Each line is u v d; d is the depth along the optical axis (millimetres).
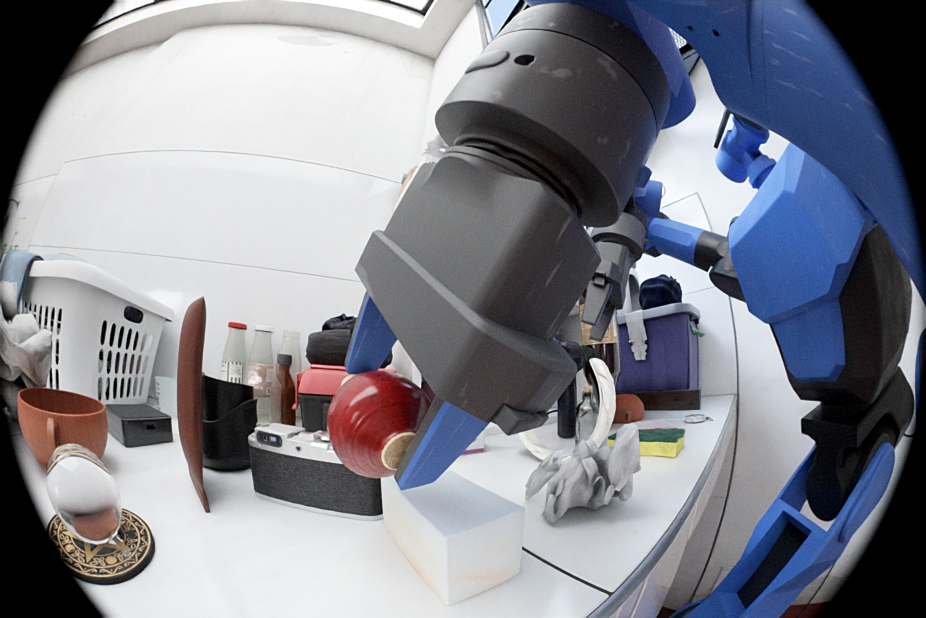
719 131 196
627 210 325
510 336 66
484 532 102
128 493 57
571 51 51
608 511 165
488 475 286
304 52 657
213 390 190
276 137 591
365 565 110
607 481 159
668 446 251
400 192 748
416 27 821
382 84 834
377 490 177
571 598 78
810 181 73
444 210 89
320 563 101
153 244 365
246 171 532
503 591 93
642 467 241
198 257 447
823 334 96
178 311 404
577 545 128
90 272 104
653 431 307
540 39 53
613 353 458
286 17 561
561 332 878
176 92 349
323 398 274
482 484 259
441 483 157
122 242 296
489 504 125
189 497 107
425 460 92
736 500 397
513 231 66
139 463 101
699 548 429
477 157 75
